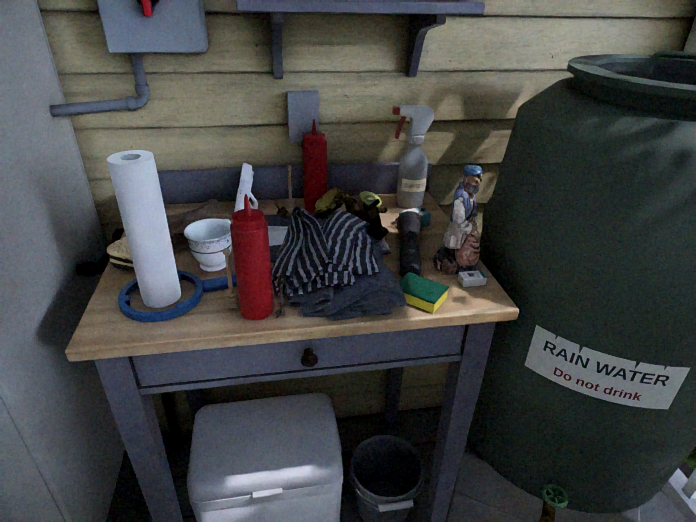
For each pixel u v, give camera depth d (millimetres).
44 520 864
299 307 794
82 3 914
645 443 875
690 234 676
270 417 1241
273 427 1214
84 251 1023
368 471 1426
